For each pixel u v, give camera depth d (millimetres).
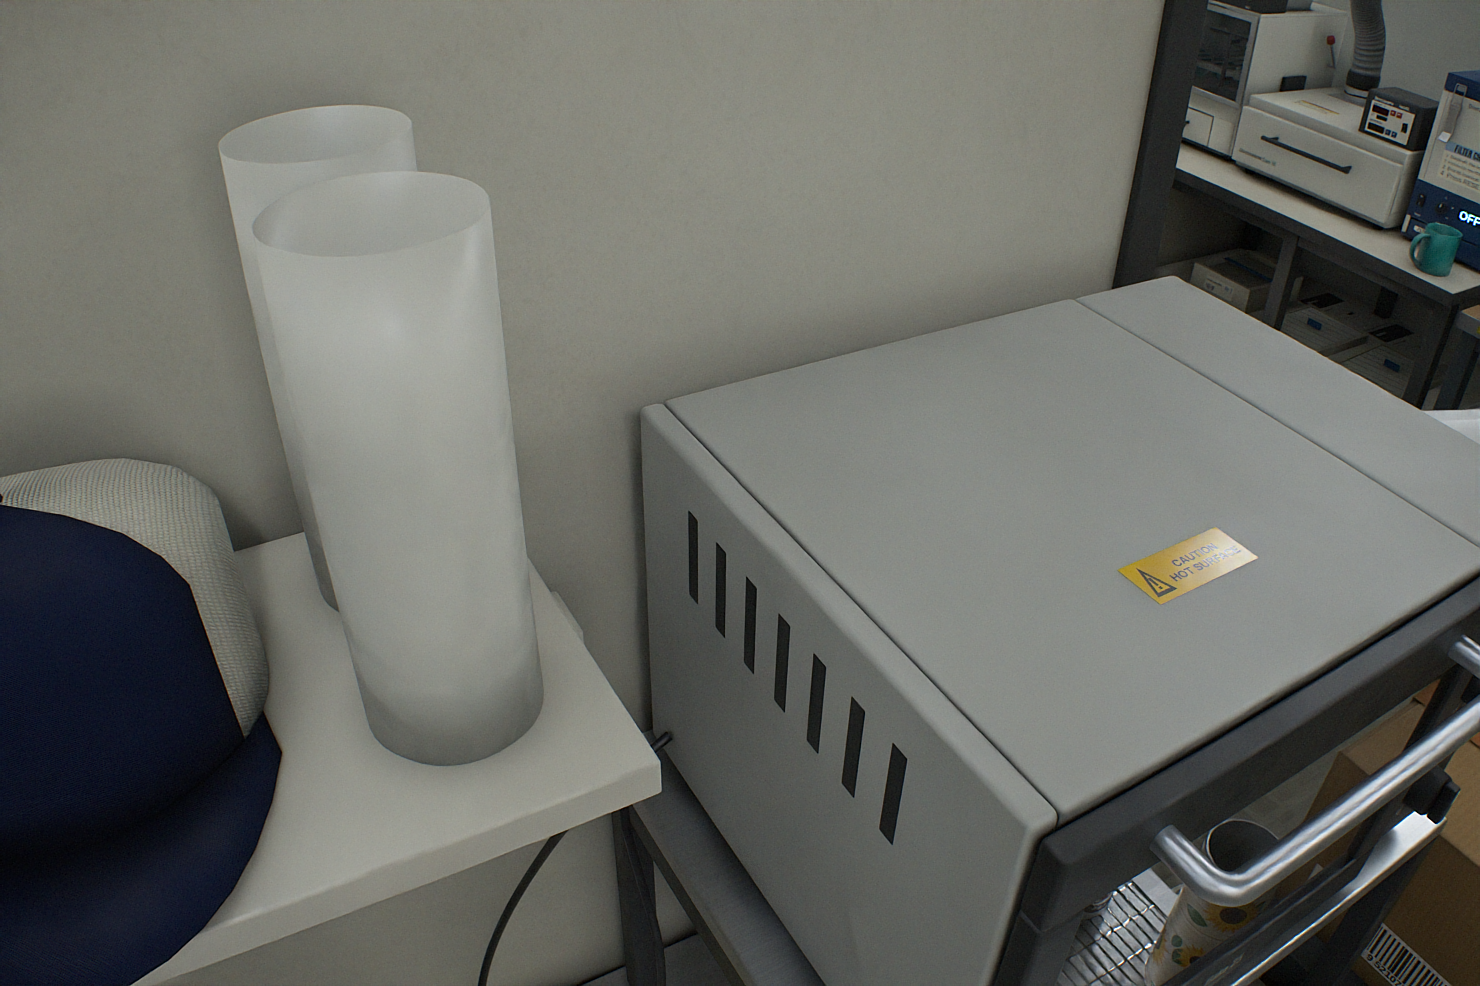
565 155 599
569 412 689
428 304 367
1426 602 527
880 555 545
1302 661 487
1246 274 3007
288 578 586
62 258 490
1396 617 514
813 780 577
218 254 529
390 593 427
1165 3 759
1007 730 451
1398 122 2349
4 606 375
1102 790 426
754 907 713
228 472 591
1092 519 574
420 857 446
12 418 514
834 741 542
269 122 481
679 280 680
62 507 419
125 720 408
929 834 481
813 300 741
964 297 812
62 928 388
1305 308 2923
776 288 720
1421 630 509
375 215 423
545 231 617
